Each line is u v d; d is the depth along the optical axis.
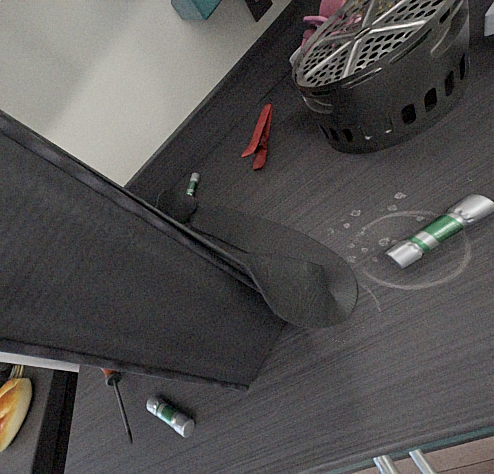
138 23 0.304
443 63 0.160
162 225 0.107
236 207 0.299
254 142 0.298
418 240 0.151
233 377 0.166
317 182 0.236
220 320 0.143
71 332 0.099
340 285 0.173
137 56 0.324
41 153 0.078
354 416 0.144
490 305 0.130
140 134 0.388
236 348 0.158
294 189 0.251
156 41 0.318
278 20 0.316
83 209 0.090
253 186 0.295
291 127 0.297
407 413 0.132
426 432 0.125
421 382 0.133
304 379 0.169
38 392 0.430
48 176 0.081
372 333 0.156
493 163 0.156
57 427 0.388
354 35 0.186
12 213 0.078
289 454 0.157
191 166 0.419
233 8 0.312
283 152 0.287
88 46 0.308
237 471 0.172
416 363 0.137
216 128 0.385
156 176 0.418
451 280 0.143
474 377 0.123
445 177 0.168
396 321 0.151
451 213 0.147
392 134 0.192
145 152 0.408
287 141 0.291
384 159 0.202
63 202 0.086
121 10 0.294
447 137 0.179
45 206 0.083
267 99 0.362
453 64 0.164
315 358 0.170
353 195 0.205
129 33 0.308
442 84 0.169
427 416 0.127
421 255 0.153
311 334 0.179
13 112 0.337
